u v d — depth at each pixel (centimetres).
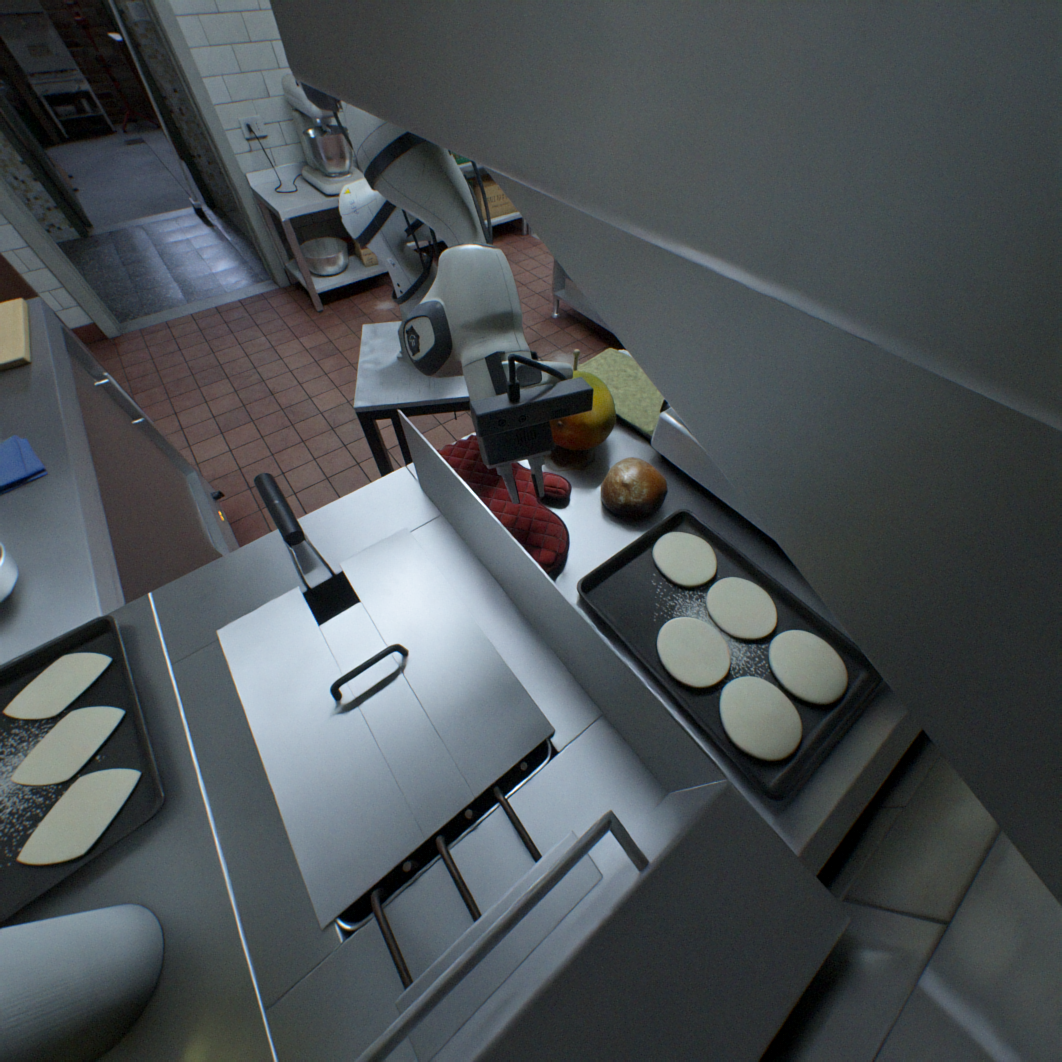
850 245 5.4
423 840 42.6
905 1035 21.3
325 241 276.4
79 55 495.4
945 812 31.9
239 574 60.8
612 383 82.1
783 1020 25.2
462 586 59.7
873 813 38.6
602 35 6.5
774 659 52.4
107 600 60.5
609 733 48.7
